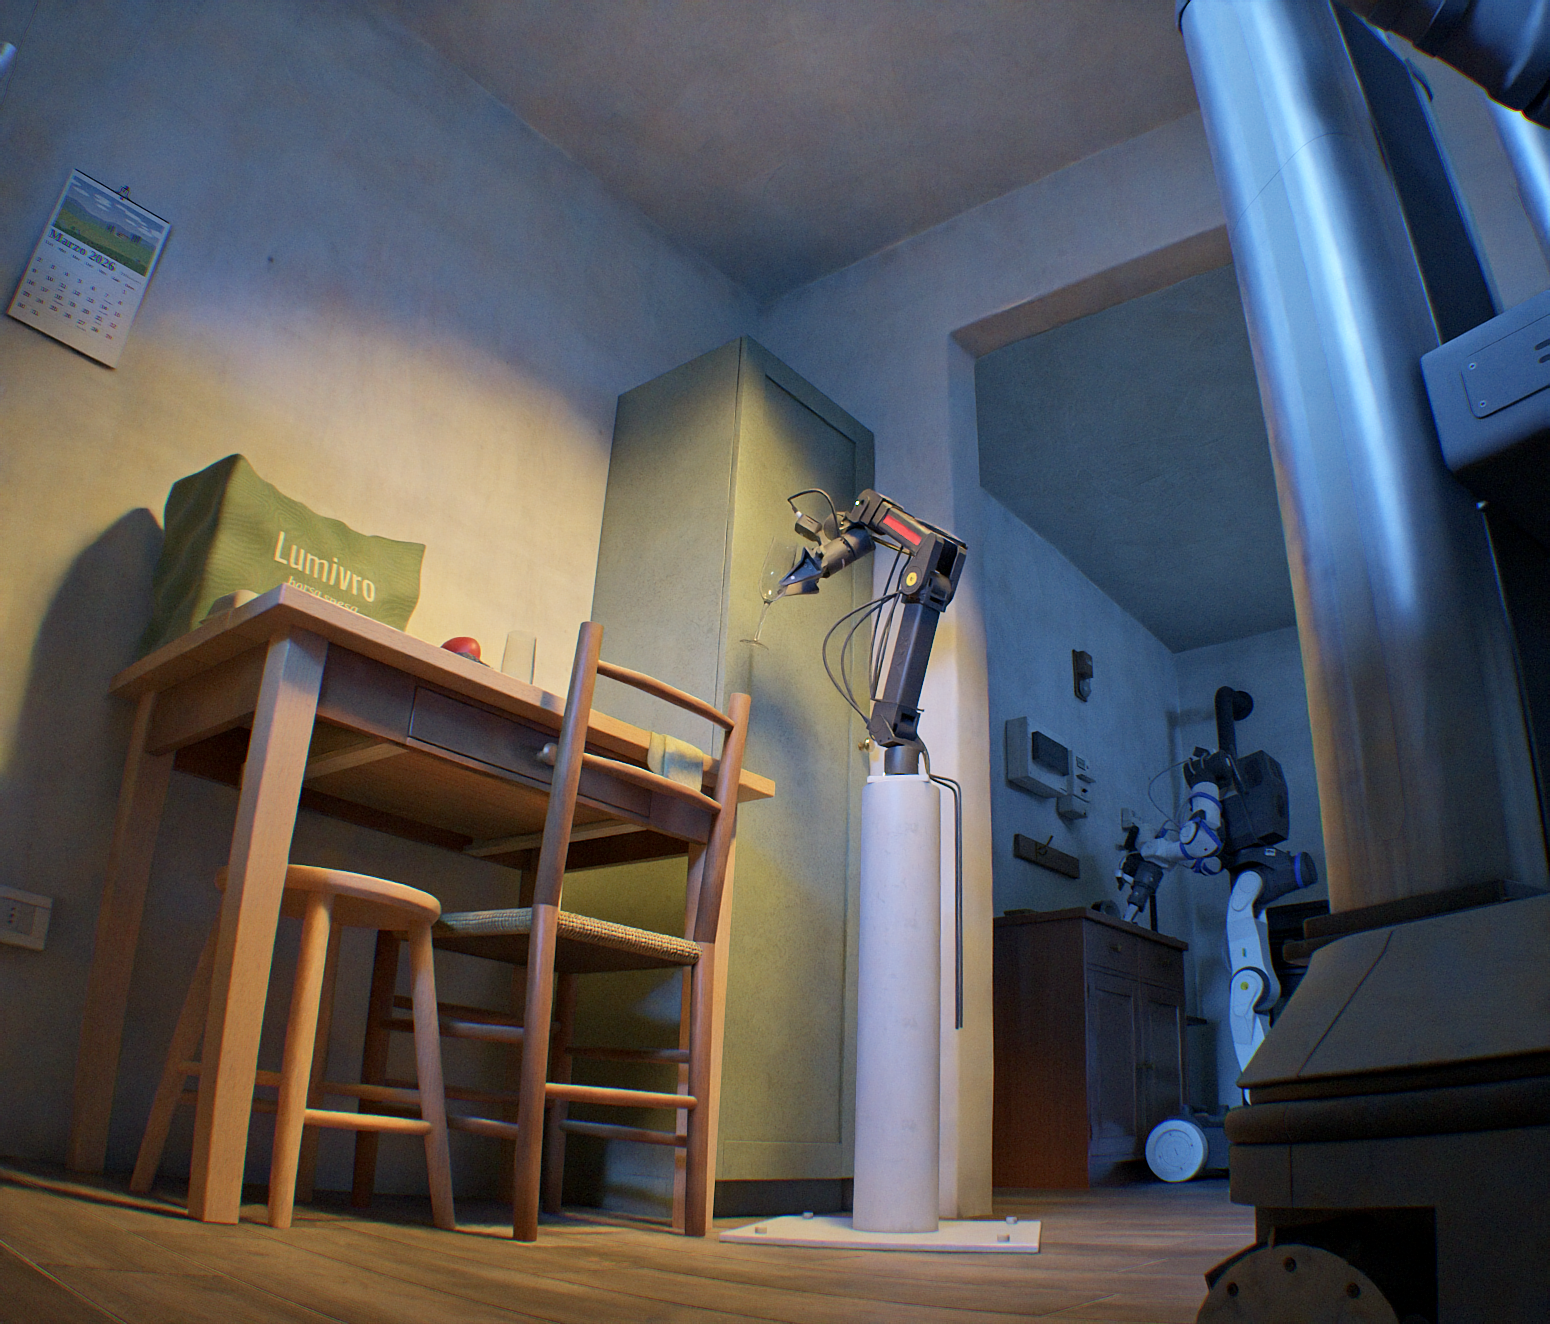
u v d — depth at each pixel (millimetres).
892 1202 1688
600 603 2640
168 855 1745
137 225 1896
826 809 2498
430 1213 1634
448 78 2622
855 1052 2375
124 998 1534
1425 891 505
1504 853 493
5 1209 927
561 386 2725
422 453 2362
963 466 2873
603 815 1897
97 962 1532
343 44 2376
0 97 1706
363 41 2425
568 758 1640
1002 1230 1716
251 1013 1264
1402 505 570
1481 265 748
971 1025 2341
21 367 1692
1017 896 3941
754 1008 2175
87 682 1696
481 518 2454
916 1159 1718
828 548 2275
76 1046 1542
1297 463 631
